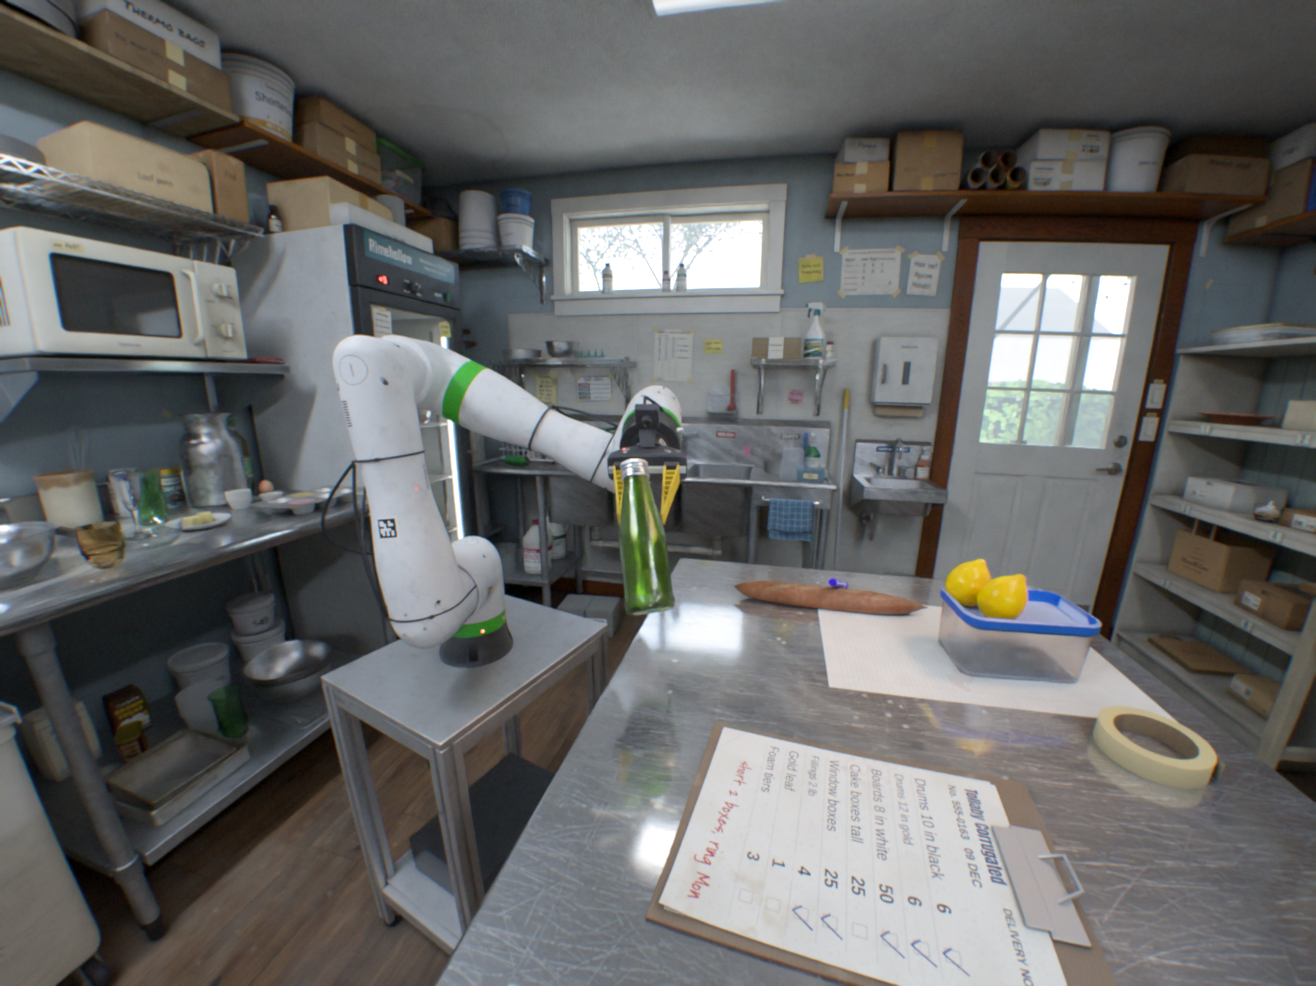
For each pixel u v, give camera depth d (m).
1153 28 1.252
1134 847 0.373
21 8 0.925
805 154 2.210
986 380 2.292
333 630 1.963
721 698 0.584
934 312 2.265
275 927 1.040
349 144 1.811
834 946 0.306
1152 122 1.721
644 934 0.317
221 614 1.742
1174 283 2.010
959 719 0.545
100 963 0.865
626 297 2.522
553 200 2.483
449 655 0.963
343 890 1.145
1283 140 1.615
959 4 1.254
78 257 0.996
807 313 2.384
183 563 1.000
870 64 1.547
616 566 2.936
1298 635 1.504
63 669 1.276
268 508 1.450
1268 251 1.910
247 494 1.440
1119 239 2.016
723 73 1.631
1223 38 1.247
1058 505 2.358
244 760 1.242
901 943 0.307
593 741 0.506
